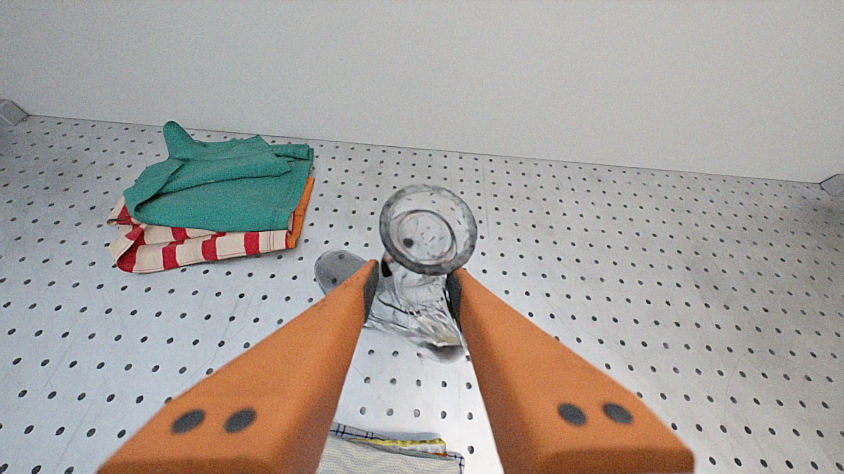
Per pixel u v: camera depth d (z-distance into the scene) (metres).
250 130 0.449
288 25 0.324
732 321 0.339
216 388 0.055
